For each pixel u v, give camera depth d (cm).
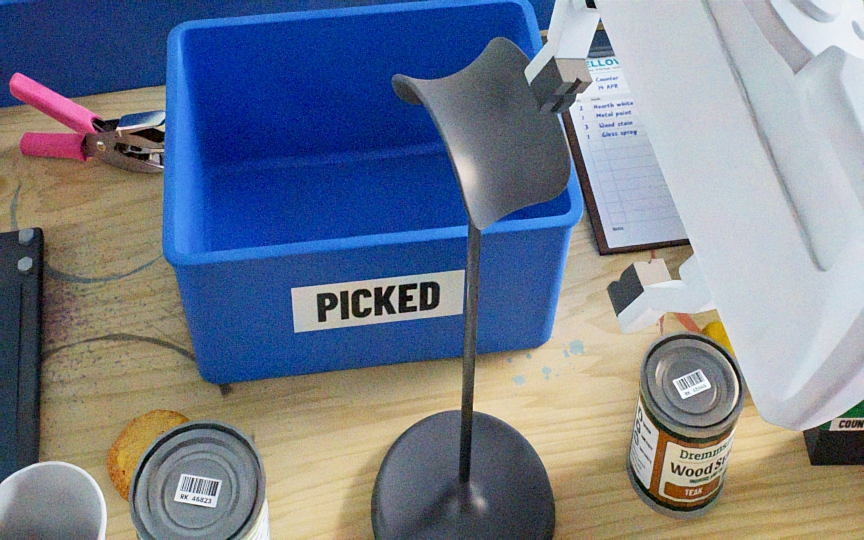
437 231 89.1
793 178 38.7
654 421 86.2
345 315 93.0
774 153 39.2
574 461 92.8
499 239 90.4
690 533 89.3
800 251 38.4
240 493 81.0
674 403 86.4
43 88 107.8
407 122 110.3
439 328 95.5
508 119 68.6
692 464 86.6
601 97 116.7
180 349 98.4
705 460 86.5
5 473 89.5
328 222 106.3
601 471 92.3
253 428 94.0
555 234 90.9
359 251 88.4
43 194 108.4
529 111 68.7
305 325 93.1
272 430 94.0
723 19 40.2
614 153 112.2
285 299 91.1
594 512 90.2
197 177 105.0
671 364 88.5
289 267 89.1
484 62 71.7
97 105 115.4
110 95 116.3
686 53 41.1
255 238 105.0
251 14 114.9
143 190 108.9
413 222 106.5
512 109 68.9
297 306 91.7
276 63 105.3
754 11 37.7
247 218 106.4
